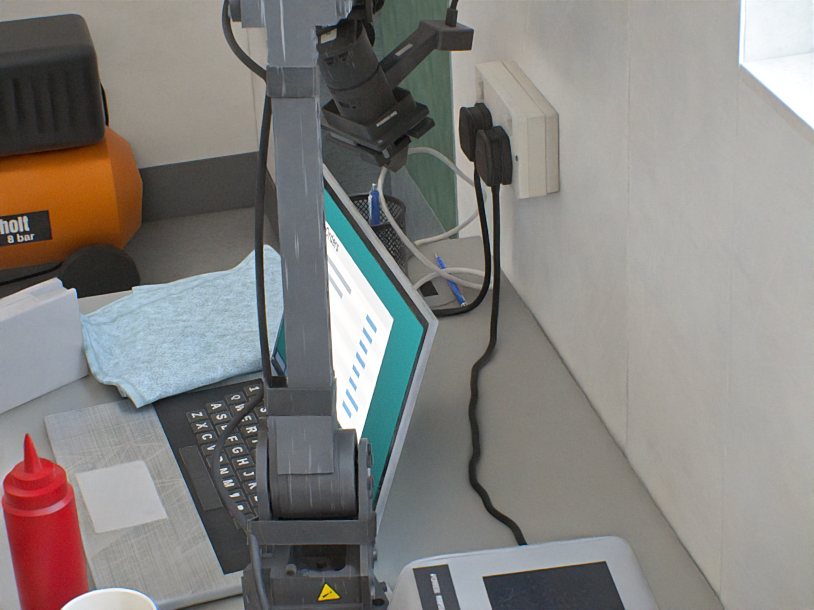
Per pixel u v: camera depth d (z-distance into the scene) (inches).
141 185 141.78
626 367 68.92
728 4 54.07
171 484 68.90
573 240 72.68
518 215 79.85
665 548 65.19
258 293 58.95
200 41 148.77
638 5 61.33
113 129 150.37
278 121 55.83
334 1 54.94
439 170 121.78
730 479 60.27
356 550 58.62
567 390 74.29
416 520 67.30
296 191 56.31
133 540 66.04
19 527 58.53
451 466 70.13
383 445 64.12
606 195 67.81
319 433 57.62
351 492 57.73
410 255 84.38
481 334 78.37
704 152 57.78
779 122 51.95
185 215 155.02
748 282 56.05
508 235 81.98
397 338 63.85
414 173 129.21
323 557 59.90
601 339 71.26
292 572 57.73
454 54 86.00
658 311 64.37
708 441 61.67
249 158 154.06
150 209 154.03
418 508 67.93
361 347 66.69
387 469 63.70
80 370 76.72
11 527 58.76
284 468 57.61
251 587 59.59
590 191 69.57
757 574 59.33
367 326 66.36
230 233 152.06
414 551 65.73
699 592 63.02
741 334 57.28
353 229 68.41
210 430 71.87
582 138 69.46
